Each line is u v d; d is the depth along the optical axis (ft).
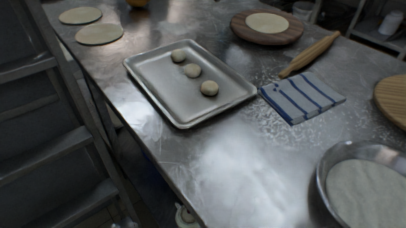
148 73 2.533
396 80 2.299
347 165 1.756
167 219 3.607
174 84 2.410
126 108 2.190
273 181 1.696
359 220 1.487
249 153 1.859
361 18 8.937
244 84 2.346
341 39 3.057
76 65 6.308
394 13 7.291
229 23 3.342
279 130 2.017
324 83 2.416
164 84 2.409
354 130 2.020
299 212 1.546
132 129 2.024
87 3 3.805
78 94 2.193
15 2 1.893
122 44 2.953
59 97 2.461
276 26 3.030
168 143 1.922
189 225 3.344
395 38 7.316
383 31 7.624
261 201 1.596
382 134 1.991
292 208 1.564
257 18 3.182
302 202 1.592
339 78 2.505
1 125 2.518
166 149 1.882
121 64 2.662
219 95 2.299
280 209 1.560
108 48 2.890
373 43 8.367
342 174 1.710
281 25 3.050
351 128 2.035
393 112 2.005
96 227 4.143
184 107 2.186
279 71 2.582
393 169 1.737
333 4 8.935
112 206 4.393
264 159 1.821
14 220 3.306
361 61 2.720
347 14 8.636
